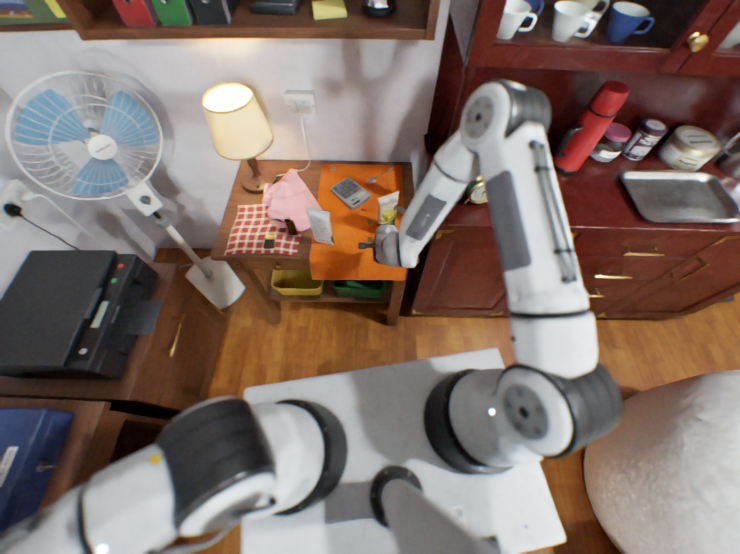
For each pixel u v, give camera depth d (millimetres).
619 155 1185
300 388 603
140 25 723
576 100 1094
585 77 1025
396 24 726
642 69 713
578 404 362
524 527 497
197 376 1415
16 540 291
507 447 446
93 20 742
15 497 678
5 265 1140
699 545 845
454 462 523
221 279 1842
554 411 367
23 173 1195
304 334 1724
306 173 1326
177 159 1389
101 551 295
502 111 418
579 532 1295
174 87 1109
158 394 1137
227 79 1084
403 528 228
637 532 1047
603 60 700
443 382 584
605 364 1644
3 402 846
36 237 1251
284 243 1147
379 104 1155
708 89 1041
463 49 738
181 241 1504
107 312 957
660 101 1085
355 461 543
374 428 569
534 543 486
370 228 1182
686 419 980
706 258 1184
